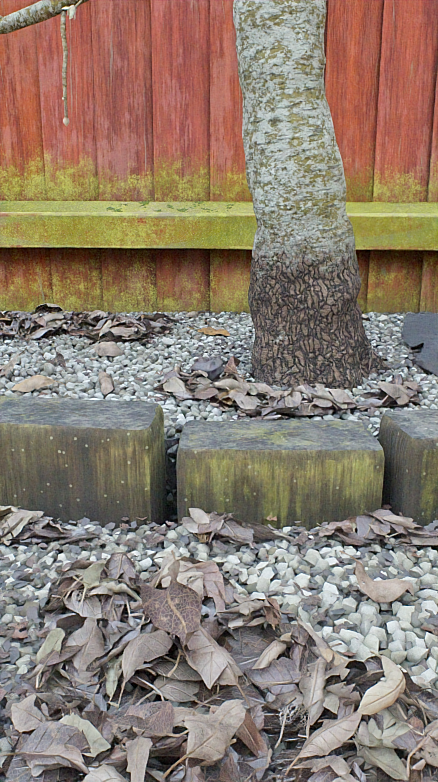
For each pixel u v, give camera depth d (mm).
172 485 753
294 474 656
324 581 582
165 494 734
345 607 544
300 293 867
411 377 932
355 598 551
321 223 849
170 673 427
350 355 881
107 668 452
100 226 1256
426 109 1262
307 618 534
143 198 1297
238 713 358
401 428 679
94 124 1263
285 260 858
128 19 1214
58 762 375
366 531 629
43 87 1237
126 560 532
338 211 855
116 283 1335
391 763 358
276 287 874
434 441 655
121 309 1350
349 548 623
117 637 487
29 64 1234
